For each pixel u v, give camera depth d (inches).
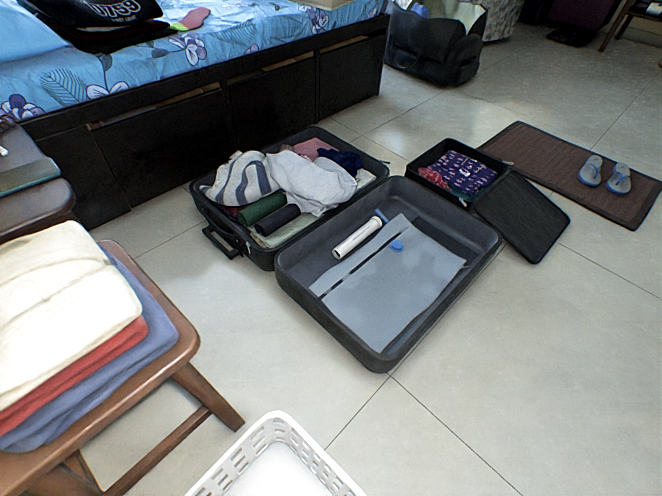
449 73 80.38
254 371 36.27
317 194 43.30
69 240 18.97
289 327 39.79
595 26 109.19
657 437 33.86
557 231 51.84
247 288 43.03
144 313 19.25
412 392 35.61
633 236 52.41
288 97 60.36
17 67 36.37
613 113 78.74
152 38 42.46
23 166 28.41
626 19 109.61
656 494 30.74
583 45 108.18
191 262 45.28
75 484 20.03
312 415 33.71
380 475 30.72
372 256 46.65
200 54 46.06
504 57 98.36
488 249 47.17
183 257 45.76
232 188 45.86
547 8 118.50
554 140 69.02
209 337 38.53
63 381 15.75
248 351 37.68
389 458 31.61
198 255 46.10
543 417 34.59
